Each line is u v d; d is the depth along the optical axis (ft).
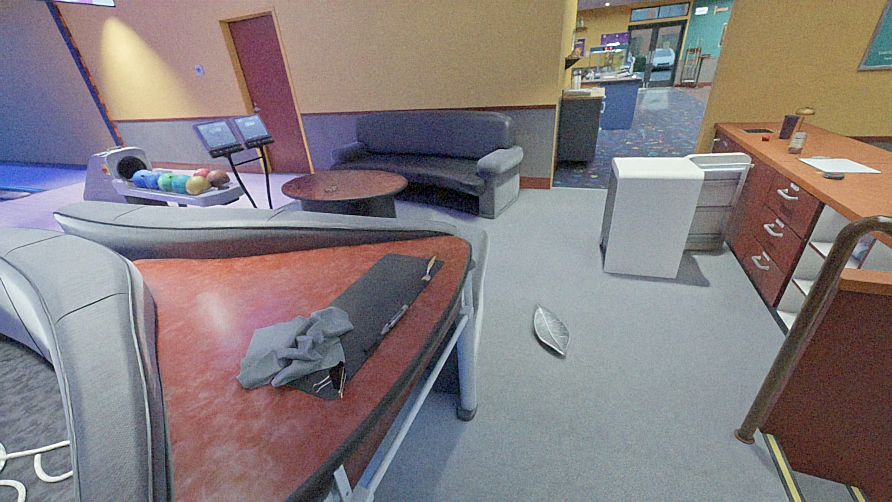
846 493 4.293
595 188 13.116
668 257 7.451
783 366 3.810
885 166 6.087
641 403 4.990
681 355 5.712
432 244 4.263
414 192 13.876
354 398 2.324
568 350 5.992
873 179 5.596
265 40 15.627
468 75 12.655
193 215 4.479
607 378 5.417
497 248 9.465
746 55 9.640
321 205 9.659
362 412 2.224
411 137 13.535
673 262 7.468
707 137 10.803
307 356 2.525
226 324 3.146
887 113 9.121
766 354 5.602
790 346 3.698
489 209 11.088
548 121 12.330
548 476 4.212
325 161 16.962
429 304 3.186
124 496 1.753
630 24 42.887
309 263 4.062
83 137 24.114
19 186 20.819
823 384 3.928
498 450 4.539
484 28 11.779
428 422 4.973
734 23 9.447
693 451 4.346
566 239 9.633
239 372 2.611
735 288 7.163
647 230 7.325
